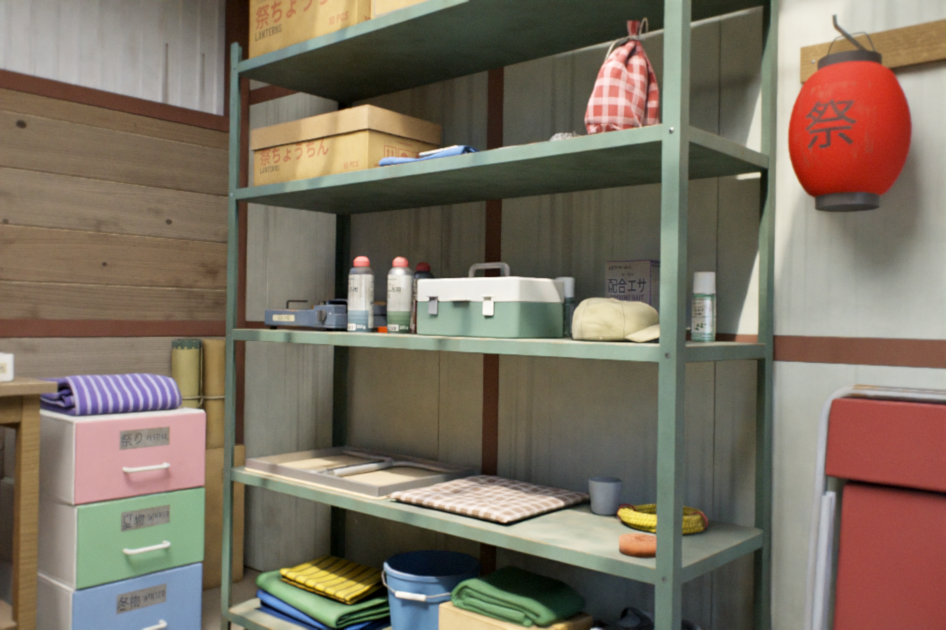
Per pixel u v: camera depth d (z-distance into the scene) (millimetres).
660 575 1599
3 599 2618
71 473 2322
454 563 2385
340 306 2377
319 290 3033
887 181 1651
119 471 2395
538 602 1930
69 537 2336
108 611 2374
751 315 1980
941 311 1718
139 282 3010
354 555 2889
